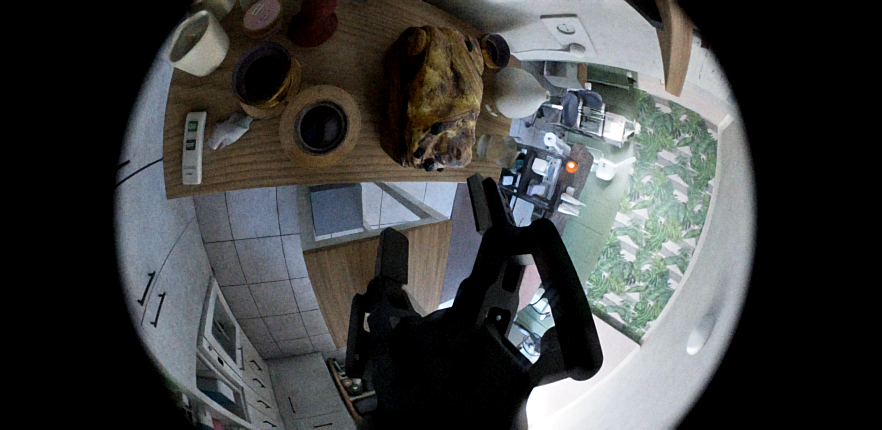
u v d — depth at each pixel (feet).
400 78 0.747
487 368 0.185
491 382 0.172
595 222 7.726
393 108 0.867
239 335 2.392
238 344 2.160
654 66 0.497
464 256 6.921
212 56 0.255
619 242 6.725
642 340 4.880
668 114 3.742
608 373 5.827
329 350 5.025
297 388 3.205
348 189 3.007
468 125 0.800
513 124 5.891
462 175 1.528
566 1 0.486
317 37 0.590
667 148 4.248
